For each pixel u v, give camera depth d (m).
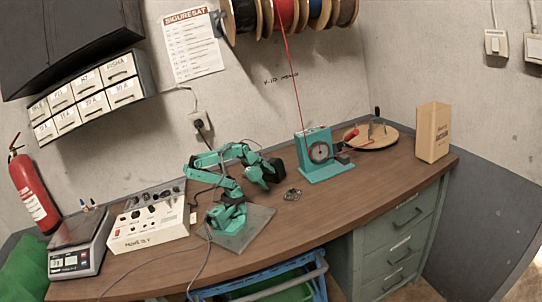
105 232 0.624
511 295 0.611
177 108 0.894
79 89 0.563
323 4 0.718
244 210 0.636
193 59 0.847
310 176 0.801
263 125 1.042
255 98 0.990
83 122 0.602
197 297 0.607
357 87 1.134
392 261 0.825
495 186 0.552
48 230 0.649
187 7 0.768
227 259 0.526
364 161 0.820
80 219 0.628
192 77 0.869
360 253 0.683
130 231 0.599
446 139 0.685
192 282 0.464
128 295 0.427
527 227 0.408
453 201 0.775
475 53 0.506
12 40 0.318
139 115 0.846
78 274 0.447
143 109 0.845
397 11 0.751
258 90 0.982
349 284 0.786
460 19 0.503
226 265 0.507
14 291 0.357
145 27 0.738
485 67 0.488
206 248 0.573
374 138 0.903
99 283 0.450
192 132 0.896
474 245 0.668
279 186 0.796
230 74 0.922
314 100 1.082
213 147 1.000
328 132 0.795
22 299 0.377
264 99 1.004
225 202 0.607
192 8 0.772
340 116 1.156
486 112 0.539
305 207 0.662
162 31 0.769
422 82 0.787
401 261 0.861
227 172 0.978
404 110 0.947
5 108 0.531
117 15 0.479
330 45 1.015
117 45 0.654
